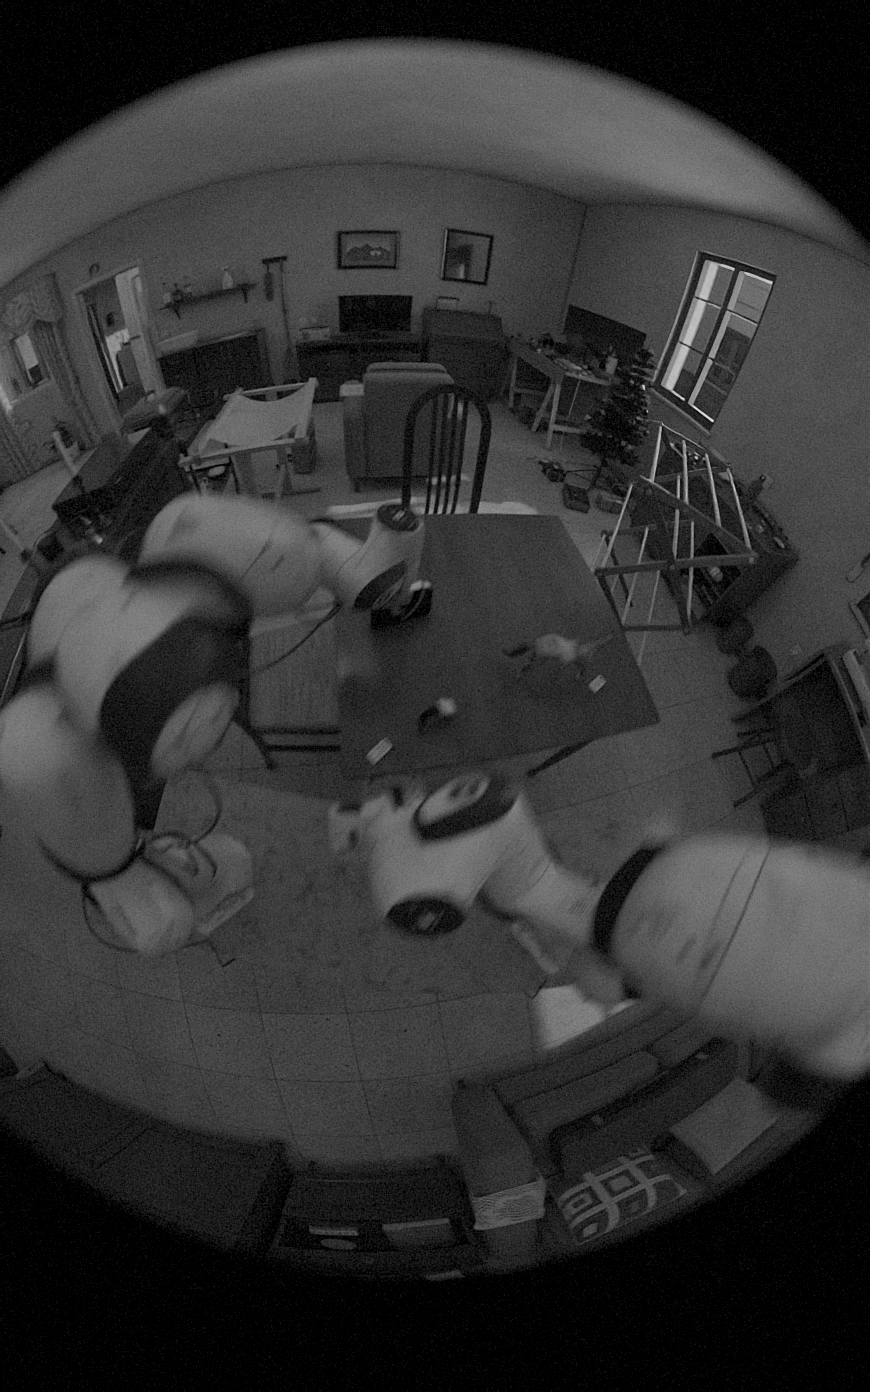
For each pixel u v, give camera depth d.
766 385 1.041
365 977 0.522
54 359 1.792
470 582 0.918
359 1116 0.619
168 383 2.507
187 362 2.389
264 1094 0.633
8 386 1.827
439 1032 0.859
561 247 1.927
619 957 0.144
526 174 1.048
